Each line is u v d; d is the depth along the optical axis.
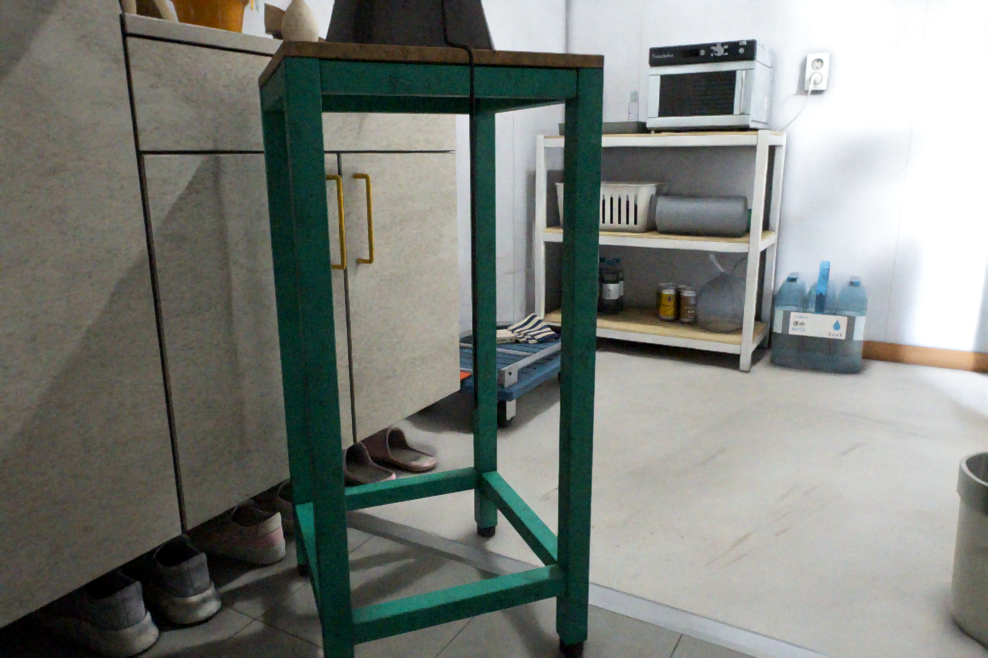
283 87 0.772
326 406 0.841
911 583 1.232
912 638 1.093
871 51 2.367
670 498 1.541
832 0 2.392
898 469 1.672
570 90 0.864
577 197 0.896
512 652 1.069
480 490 1.360
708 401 2.138
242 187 1.131
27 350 0.878
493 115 1.208
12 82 0.830
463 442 1.848
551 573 1.026
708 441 1.842
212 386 1.125
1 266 0.842
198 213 1.067
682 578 1.251
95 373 0.957
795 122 2.524
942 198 2.354
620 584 1.235
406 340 1.558
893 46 2.334
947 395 2.174
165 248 1.026
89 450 0.962
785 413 2.035
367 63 0.775
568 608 1.035
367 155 1.379
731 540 1.372
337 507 0.874
